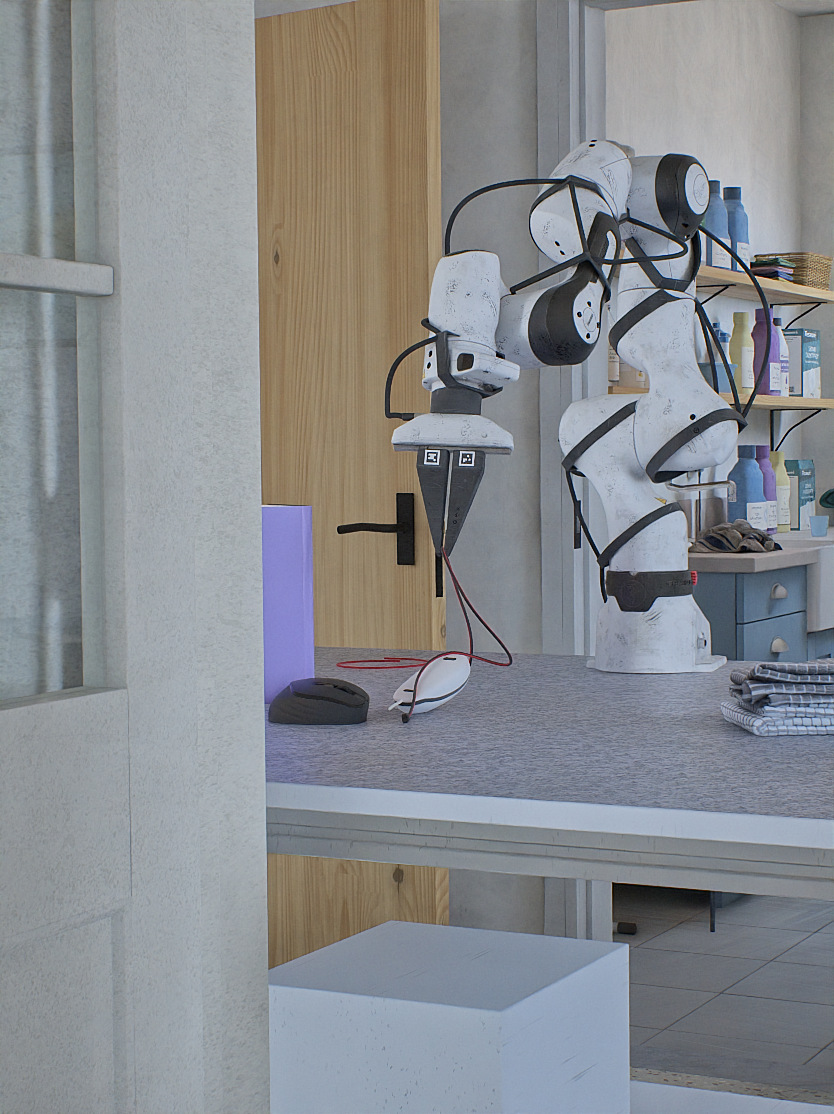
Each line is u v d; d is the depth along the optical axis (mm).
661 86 6606
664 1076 4104
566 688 2857
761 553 5727
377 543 4157
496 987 2522
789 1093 3986
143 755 1684
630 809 1895
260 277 4310
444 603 4111
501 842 1976
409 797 1995
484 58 4223
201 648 1825
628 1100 2744
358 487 4179
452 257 2710
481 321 2689
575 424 3079
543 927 4246
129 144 1659
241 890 1908
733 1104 3131
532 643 4230
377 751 2266
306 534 2727
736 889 1864
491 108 4221
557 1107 2549
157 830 1702
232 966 1897
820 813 1845
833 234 7742
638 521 3035
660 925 5420
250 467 1914
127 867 1665
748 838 1847
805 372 7325
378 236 4124
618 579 3055
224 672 1881
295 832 2076
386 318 4121
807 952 5108
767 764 2139
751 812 1854
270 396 4307
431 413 2686
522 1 4181
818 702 2357
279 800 2059
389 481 4133
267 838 2079
